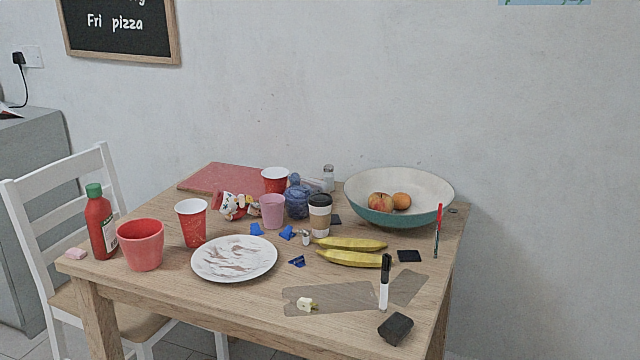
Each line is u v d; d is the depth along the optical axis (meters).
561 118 1.343
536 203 1.456
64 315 1.580
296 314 1.051
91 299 1.277
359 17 1.446
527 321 1.614
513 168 1.443
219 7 1.605
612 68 1.253
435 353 1.666
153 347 2.026
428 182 1.474
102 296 1.288
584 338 1.561
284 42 1.565
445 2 1.343
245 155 1.790
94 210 1.188
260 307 1.074
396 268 1.199
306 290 1.125
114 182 1.782
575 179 1.389
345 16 1.460
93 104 1.978
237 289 1.131
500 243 1.547
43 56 1.981
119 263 1.229
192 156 1.886
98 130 2.022
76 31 1.846
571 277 1.502
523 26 1.293
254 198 1.500
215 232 1.359
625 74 1.248
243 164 1.808
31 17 1.927
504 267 1.572
